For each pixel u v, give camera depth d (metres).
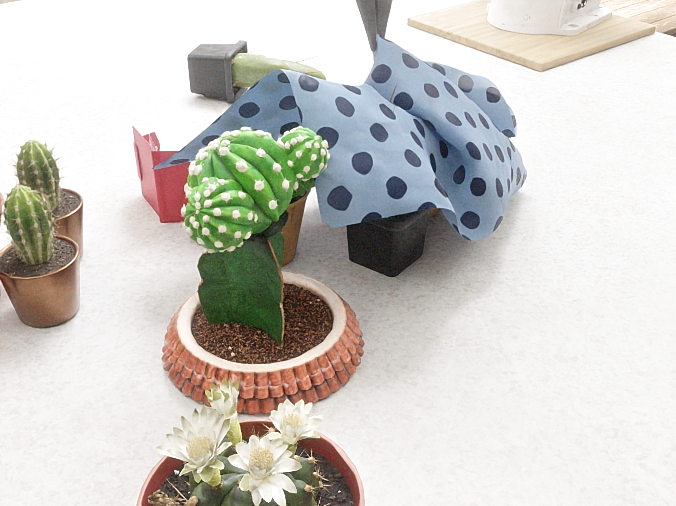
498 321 0.720
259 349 0.649
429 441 0.600
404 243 0.765
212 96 1.154
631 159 0.987
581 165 0.974
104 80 1.206
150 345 0.693
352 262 0.799
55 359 0.678
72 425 0.614
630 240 0.833
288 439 0.412
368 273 0.783
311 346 0.650
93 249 0.819
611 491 0.561
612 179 0.944
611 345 0.693
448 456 0.588
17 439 0.602
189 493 0.450
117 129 1.061
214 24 1.429
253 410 0.619
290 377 0.620
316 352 0.635
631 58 1.283
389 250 0.759
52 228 0.695
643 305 0.740
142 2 1.542
